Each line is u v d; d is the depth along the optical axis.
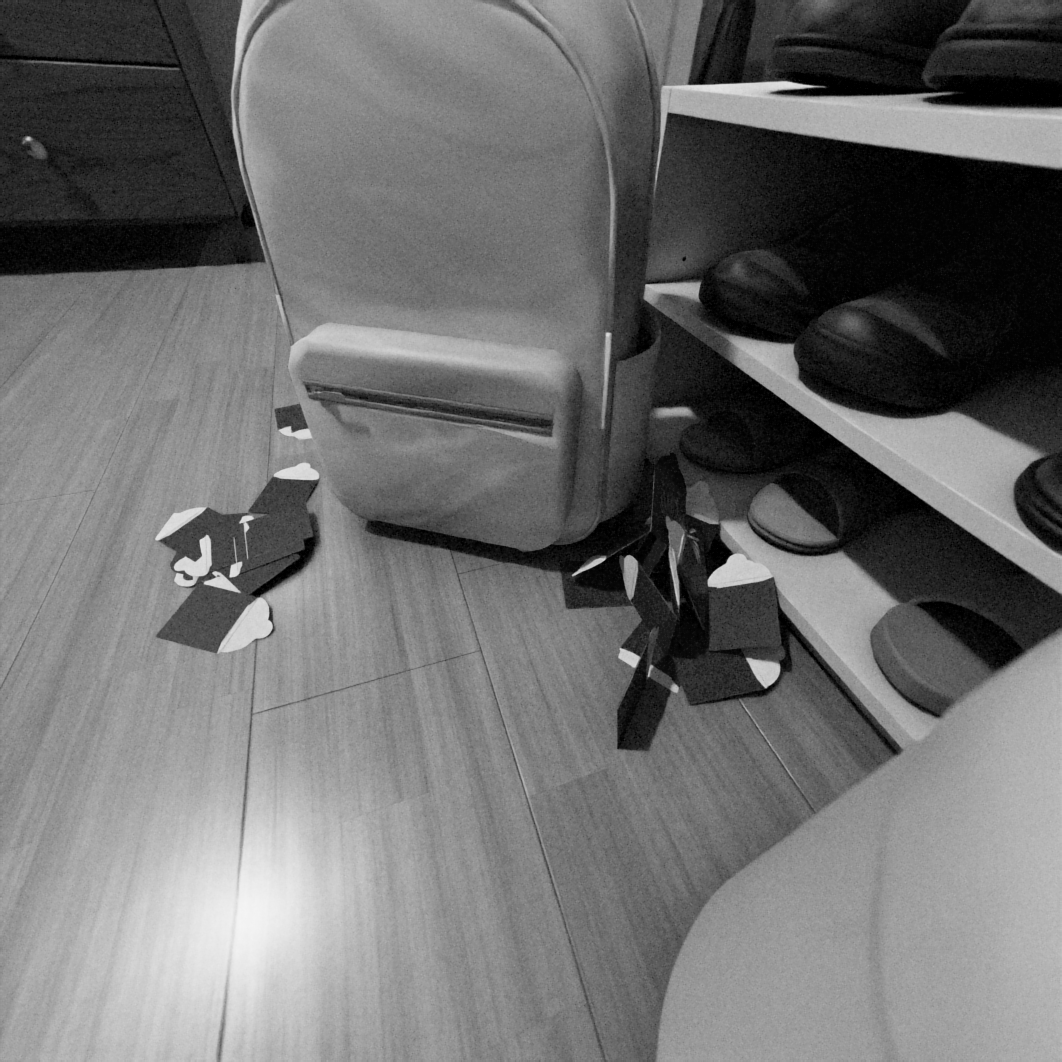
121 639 0.448
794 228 0.554
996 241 0.347
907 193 0.414
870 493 0.505
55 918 0.309
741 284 0.415
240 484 0.608
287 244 0.384
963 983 0.073
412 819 0.344
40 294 1.045
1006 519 0.269
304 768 0.368
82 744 0.382
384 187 0.335
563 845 0.333
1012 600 0.349
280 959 0.293
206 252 1.282
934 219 0.419
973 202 0.476
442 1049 0.268
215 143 1.106
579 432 0.431
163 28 0.942
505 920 0.305
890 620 0.379
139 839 0.337
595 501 0.480
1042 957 0.065
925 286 0.359
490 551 0.529
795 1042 0.115
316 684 0.417
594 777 0.365
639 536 0.472
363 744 0.381
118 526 0.553
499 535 0.487
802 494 0.508
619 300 0.359
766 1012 0.132
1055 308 0.367
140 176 1.054
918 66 0.317
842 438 0.348
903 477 0.313
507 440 0.407
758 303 0.416
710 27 3.770
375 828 0.340
